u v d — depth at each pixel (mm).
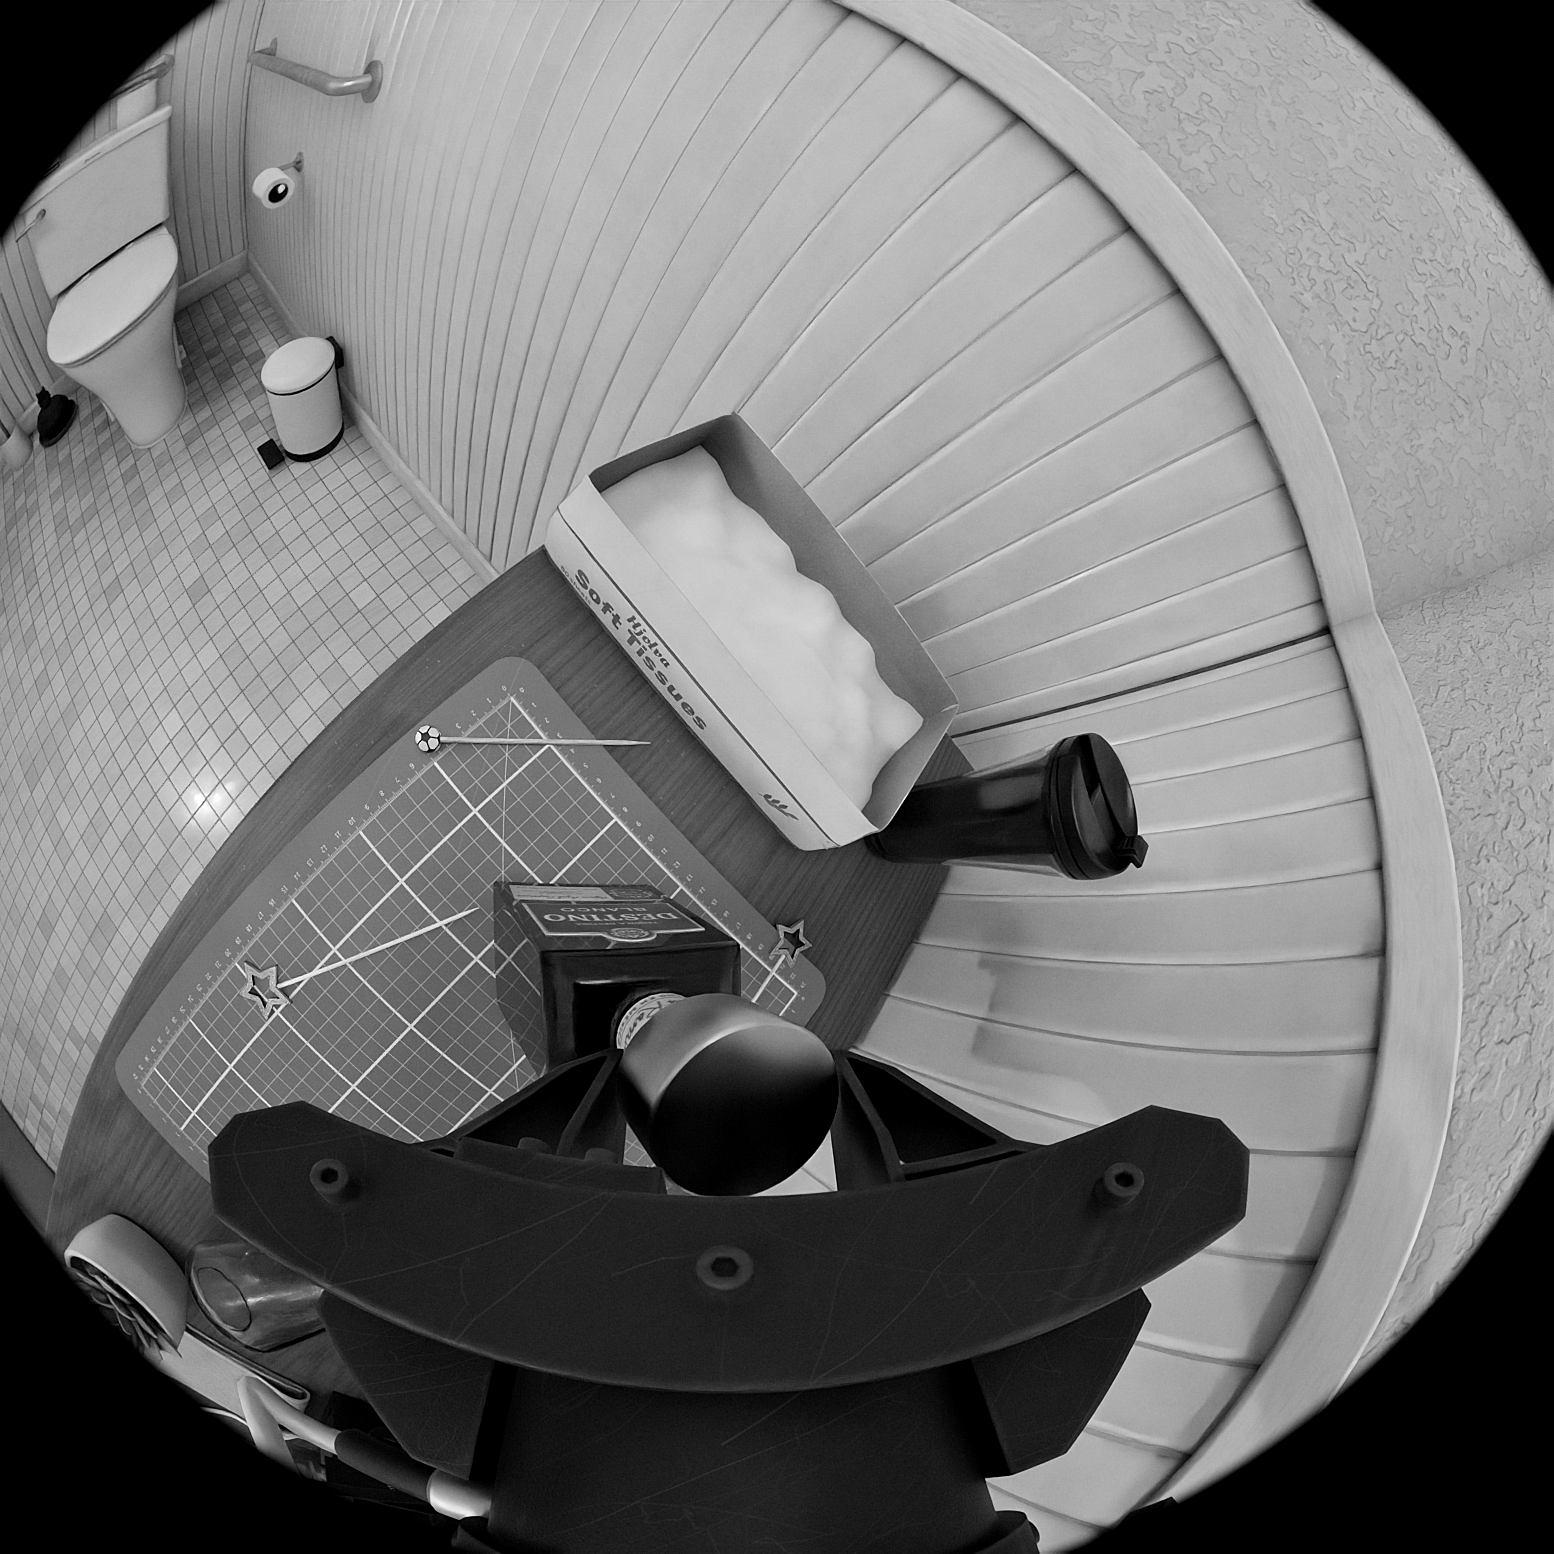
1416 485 110
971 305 245
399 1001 173
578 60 170
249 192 385
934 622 453
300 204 393
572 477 604
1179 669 324
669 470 280
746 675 225
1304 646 229
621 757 263
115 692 484
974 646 443
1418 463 102
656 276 337
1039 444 288
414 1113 158
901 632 294
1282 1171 67
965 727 519
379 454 904
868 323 292
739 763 270
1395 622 159
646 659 261
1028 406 274
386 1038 164
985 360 268
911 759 291
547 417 543
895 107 157
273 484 758
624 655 276
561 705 249
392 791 197
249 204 424
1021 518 335
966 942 314
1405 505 124
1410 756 115
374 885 182
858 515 420
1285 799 189
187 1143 74
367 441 898
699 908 261
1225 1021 142
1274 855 176
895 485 380
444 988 187
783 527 302
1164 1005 176
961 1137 69
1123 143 106
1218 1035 140
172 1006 102
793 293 300
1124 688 369
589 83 192
